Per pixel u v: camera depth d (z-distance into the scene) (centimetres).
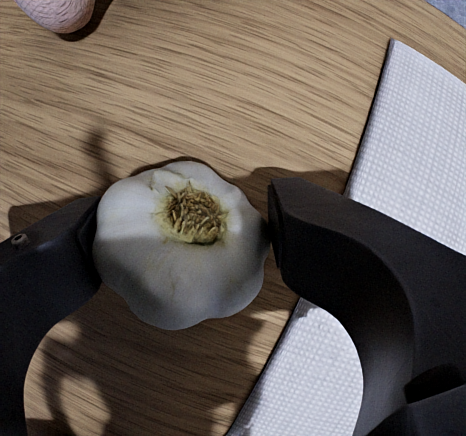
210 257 6.4
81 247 6.3
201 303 6.0
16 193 9.6
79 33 9.6
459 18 9.9
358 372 9.4
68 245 6.0
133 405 9.7
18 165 9.6
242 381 9.8
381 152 9.6
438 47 9.9
